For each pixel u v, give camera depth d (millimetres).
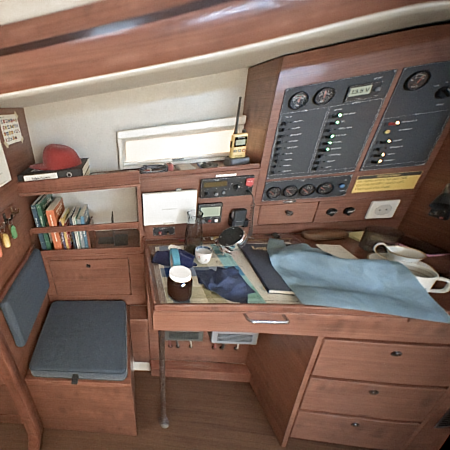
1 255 863
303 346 850
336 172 990
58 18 470
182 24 444
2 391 1133
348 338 777
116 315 1227
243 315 766
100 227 1157
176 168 1179
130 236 1336
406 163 953
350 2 414
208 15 434
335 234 1030
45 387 1058
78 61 494
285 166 1000
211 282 878
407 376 801
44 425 1209
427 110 875
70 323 1212
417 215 1004
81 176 1047
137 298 1326
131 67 497
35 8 480
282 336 960
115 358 1019
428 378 794
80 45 478
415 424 896
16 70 516
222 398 1240
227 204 1105
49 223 1210
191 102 1148
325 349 796
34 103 1090
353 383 846
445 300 741
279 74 870
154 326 848
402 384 831
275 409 1076
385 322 720
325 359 815
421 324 709
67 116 1236
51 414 1154
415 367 780
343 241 1035
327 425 964
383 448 979
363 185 1005
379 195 1016
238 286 838
